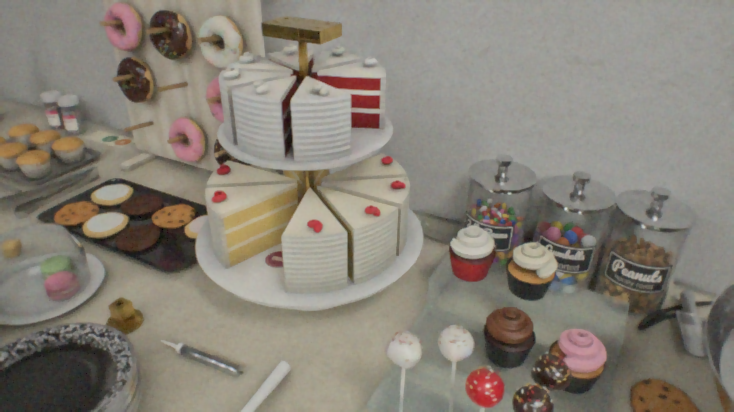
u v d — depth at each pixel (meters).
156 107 1.115
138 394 0.617
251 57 0.698
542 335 0.734
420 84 0.908
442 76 0.883
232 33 0.899
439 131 0.930
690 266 0.827
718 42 0.685
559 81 0.798
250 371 0.673
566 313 0.773
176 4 0.966
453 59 0.861
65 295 0.775
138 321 0.738
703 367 0.688
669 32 0.705
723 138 0.729
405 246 0.761
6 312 0.745
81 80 1.343
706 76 0.707
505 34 0.805
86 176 1.078
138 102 1.084
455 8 0.824
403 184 0.729
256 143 0.621
